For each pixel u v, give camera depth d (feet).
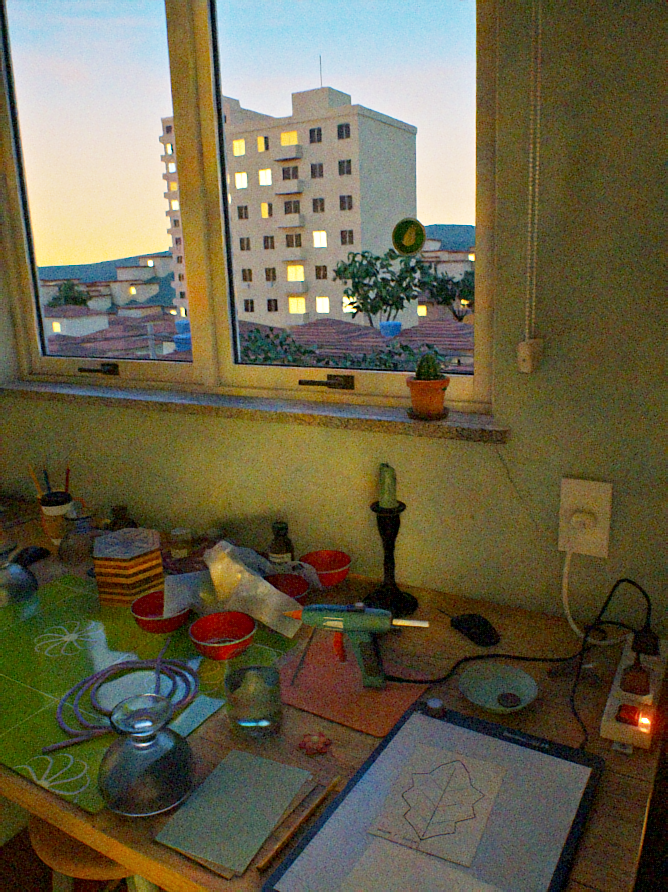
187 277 4.718
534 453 3.477
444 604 3.742
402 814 2.252
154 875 2.152
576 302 3.196
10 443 5.749
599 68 2.905
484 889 1.957
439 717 2.751
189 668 3.161
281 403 4.333
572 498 3.402
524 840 2.126
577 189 3.073
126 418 4.940
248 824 2.262
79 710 2.895
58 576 4.258
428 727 2.691
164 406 4.580
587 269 3.136
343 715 2.816
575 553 3.493
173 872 2.093
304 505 4.307
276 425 4.266
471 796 2.319
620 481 3.292
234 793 2.404
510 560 3.687
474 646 3.315
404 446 3.846
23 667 3.233
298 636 3.468
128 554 3.777
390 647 3.335
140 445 4.934
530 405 3.428
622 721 2.583
